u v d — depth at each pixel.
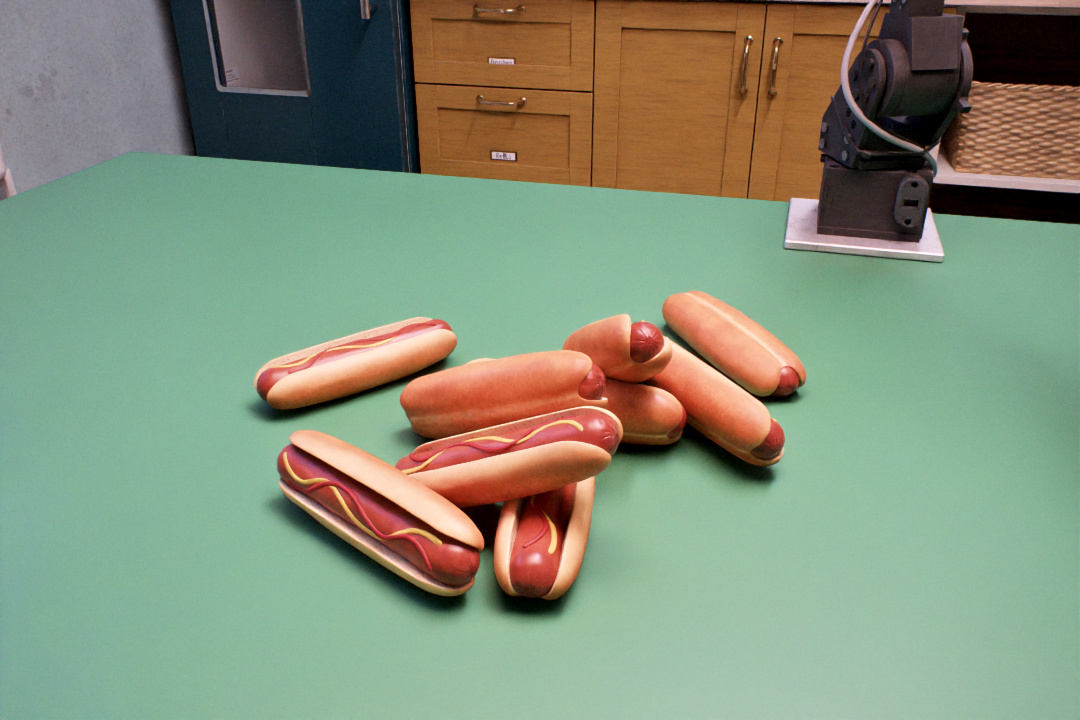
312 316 0.749
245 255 0.877
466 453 0.481
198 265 0.854
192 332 0.724
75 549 0.485
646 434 0.553
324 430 0.590
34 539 0.493
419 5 2.171
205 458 0.562
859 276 0.818
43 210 1.006
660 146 2.157
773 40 1.973
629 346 0.510
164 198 1.043
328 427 0.594
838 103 0.866
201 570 0.469
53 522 0.506
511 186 1.076
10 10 1.929
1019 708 0.386
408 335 0.648
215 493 0.529
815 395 0.627
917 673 0.404
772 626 0.430
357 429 0.591
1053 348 0.688
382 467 0.468
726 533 0.493
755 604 0.444
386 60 2.191
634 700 0.392
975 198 2.502
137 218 0.979
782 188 2.116
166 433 0.588
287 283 0.813
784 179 2.106
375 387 0.641
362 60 2.209
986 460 0.554
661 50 2.060
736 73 2.027
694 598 0.448
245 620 0.437
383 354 0.626
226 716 0.386
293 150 2.376
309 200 1.032
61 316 0.753
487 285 0.806
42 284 0.815
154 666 0.411
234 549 0.484
